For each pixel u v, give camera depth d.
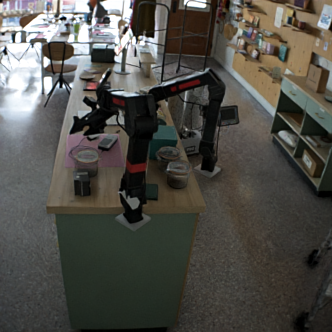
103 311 1.688
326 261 2.495
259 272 2.369
